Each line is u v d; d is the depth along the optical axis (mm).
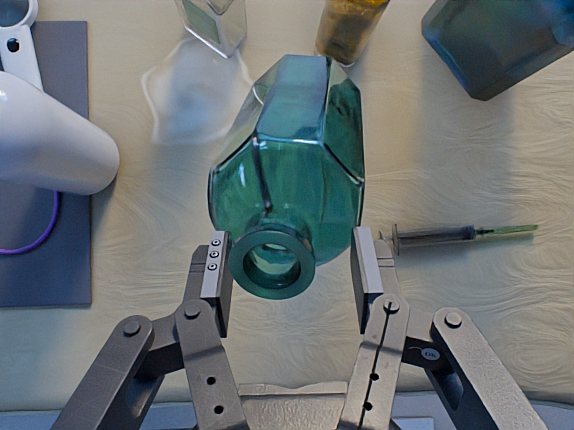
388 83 471
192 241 455
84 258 446
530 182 476
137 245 452
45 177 330
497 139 476
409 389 466
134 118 456
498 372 139
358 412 126
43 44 451
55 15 456
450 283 467
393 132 470
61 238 445
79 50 453
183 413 1287
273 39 466
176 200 455
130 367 145
